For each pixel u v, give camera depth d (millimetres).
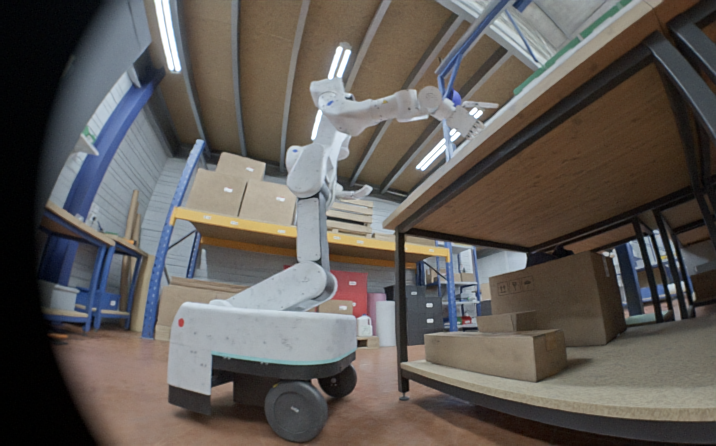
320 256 871
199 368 490
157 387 570
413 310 3164
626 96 466
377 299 3452
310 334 602
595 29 777
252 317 576
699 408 192
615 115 529
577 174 812
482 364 686
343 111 750
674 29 265
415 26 2007
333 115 761
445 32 1938
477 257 10028
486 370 666
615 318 912
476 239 1459
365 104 757
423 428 629
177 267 2425
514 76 2594
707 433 170
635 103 481
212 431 426
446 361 845
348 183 4496
